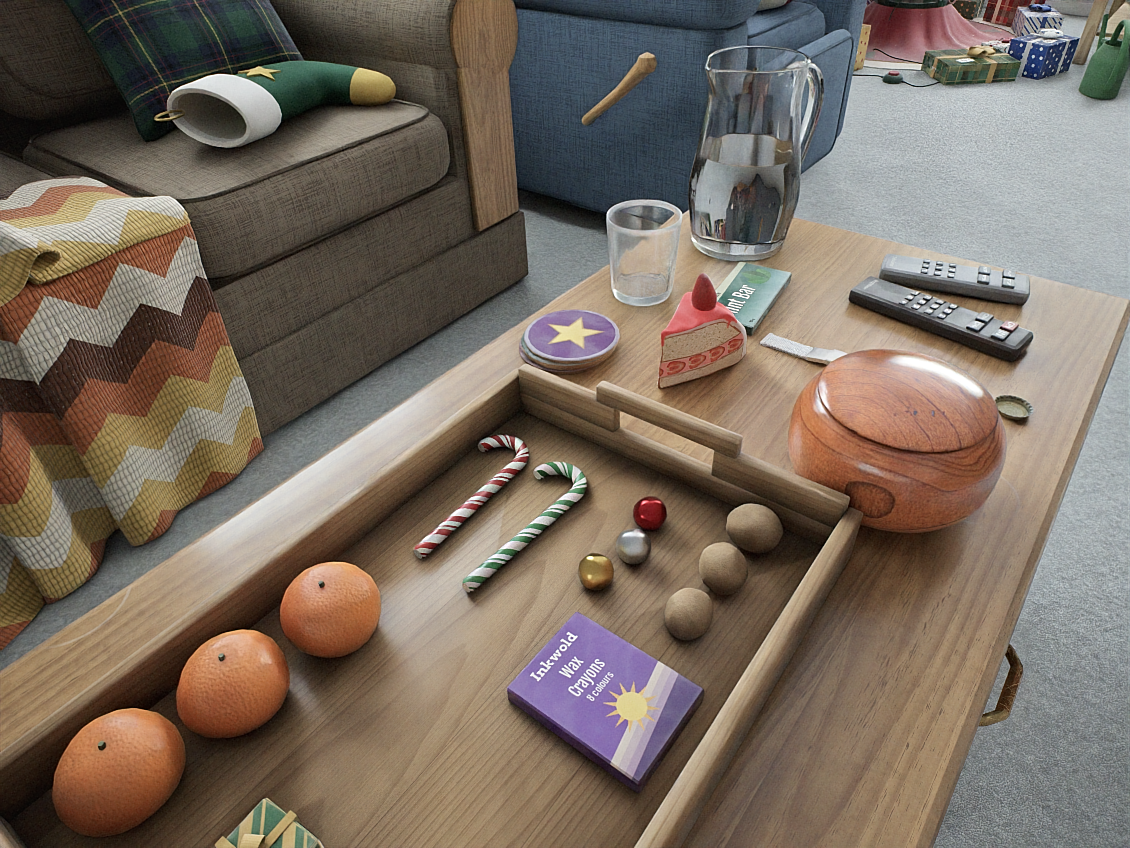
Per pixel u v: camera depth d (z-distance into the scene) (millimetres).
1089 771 844
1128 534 1110
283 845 362
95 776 380
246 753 435
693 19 1488
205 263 1128
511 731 440
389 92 1377
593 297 847
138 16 1226
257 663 432
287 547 508
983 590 517
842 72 1943
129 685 442
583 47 1686
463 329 1617
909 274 832
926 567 534
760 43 1709
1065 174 2158
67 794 379
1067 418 656
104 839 401
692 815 390
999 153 2302
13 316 925
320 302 1335
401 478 576
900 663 476
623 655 462
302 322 1320
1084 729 882
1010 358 719
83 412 1021
